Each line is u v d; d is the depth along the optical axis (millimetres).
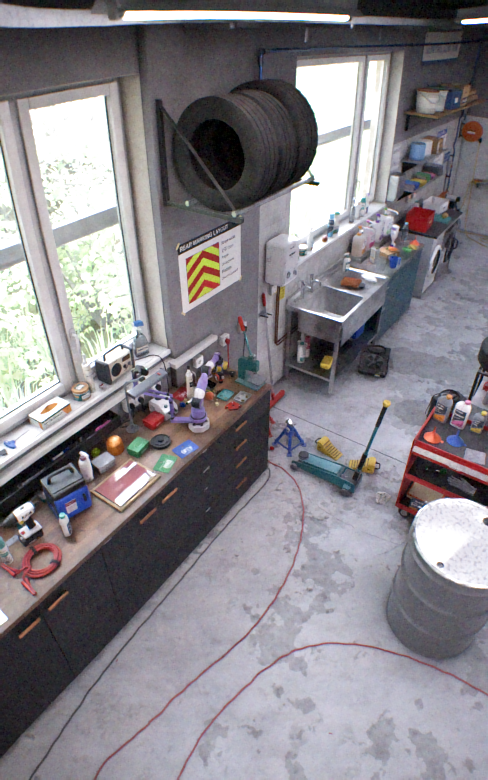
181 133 2748
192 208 2951
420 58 5717
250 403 3724
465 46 6950
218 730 2840
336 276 5573
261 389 3859
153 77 2639
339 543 3880
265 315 4664
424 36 5591
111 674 3101
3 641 2395
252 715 2910
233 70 3128
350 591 3561
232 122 2578
